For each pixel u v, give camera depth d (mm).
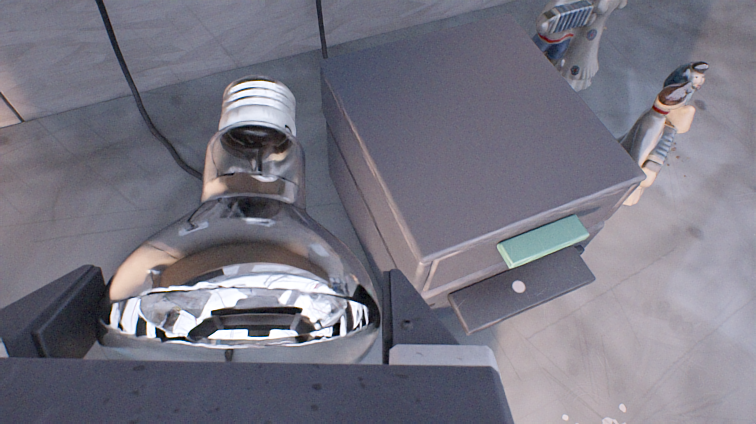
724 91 581
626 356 406
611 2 486
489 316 342
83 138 499
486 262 334
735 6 673
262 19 527
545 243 308
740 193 502
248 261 113
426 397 75
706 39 631
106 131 505
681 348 412
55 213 452
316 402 74
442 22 623
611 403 386
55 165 480
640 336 416
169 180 477
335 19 566
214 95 539
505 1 652
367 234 397
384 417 72
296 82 555
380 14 586
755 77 597
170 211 459
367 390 76
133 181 475
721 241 470
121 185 472
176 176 480
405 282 131
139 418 71
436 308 372
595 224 367
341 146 386
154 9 470
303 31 562
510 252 303
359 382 78
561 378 394
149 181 476
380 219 342
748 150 533
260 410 73
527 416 378
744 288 444
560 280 359
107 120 513
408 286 129
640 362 404
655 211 485
